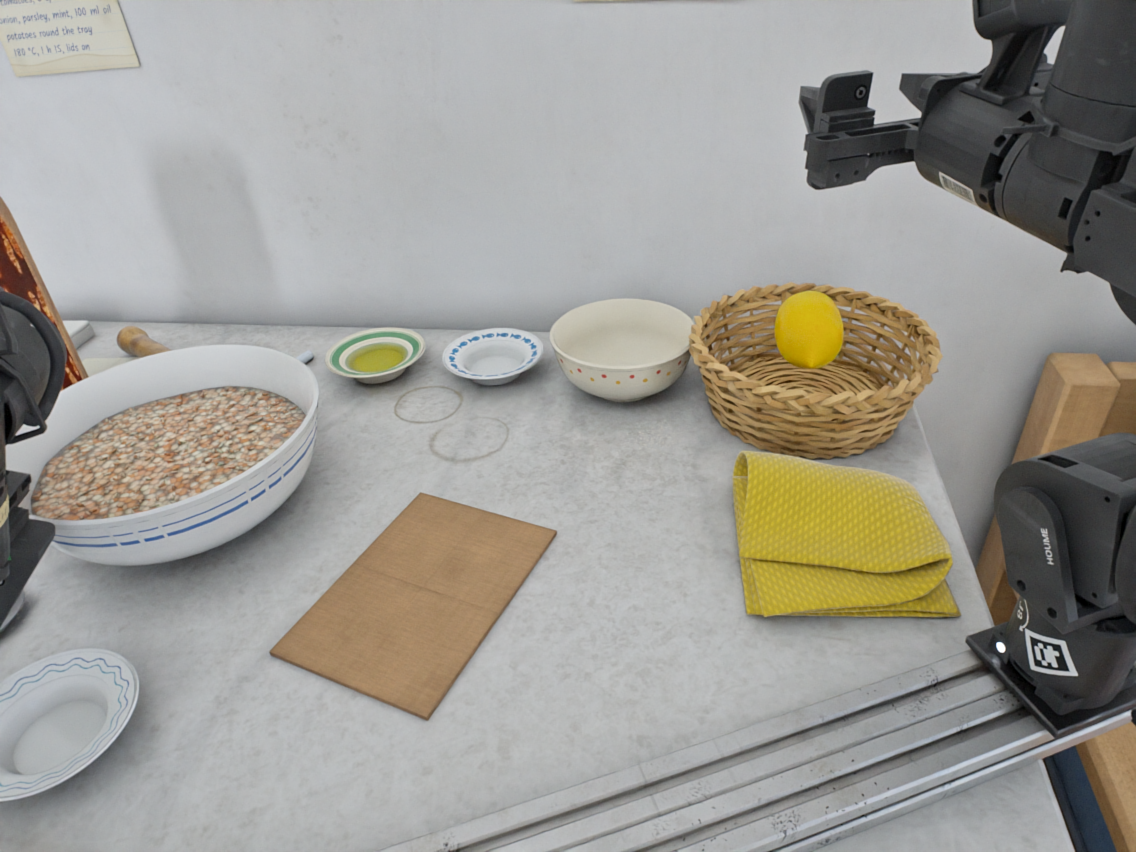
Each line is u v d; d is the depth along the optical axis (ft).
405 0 2.320
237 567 1.926
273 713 1.570
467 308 2.895
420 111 2.504
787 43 2.232
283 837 1.356
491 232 2.707
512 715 1.540
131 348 2.793
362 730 1.528
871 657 1.608
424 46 2.387
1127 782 2.049
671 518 1.994
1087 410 2.469
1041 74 1.395
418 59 2.412
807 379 2.477
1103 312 2.537
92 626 1.787
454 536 1.959
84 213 2.907
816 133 1.347
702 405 2.415
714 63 2.292
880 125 1.370
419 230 2.744
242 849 1.342
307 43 2.433
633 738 1.484
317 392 2.023
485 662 1.650
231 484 1.725
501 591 1.796
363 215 2.743
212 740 1.524
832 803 1.256
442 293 2.874
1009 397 2.765
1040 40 1.171
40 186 2.869
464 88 2.442
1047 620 1.302
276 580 1.882
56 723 1.553
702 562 1.860
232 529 1.818
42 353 1.399
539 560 1.894
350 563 1.918
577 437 2.309
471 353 2.666
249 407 2.203
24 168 2.836
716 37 2.252
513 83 2.411
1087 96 1.025
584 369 2.286
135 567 1.944
